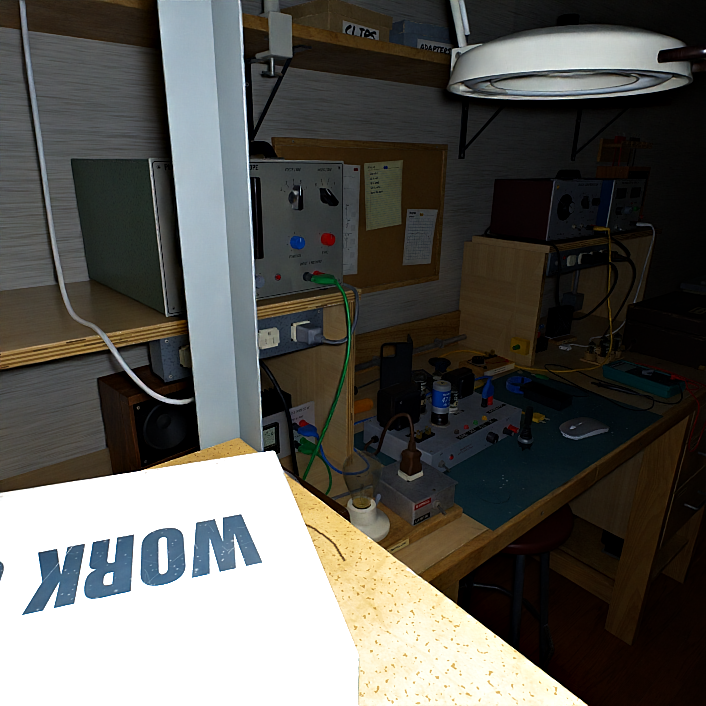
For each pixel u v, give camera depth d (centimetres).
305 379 104.6
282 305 79.7
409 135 137.5
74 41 86.5
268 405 106.6
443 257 158.7
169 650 15.2
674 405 128.2
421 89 136.0
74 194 92.4
